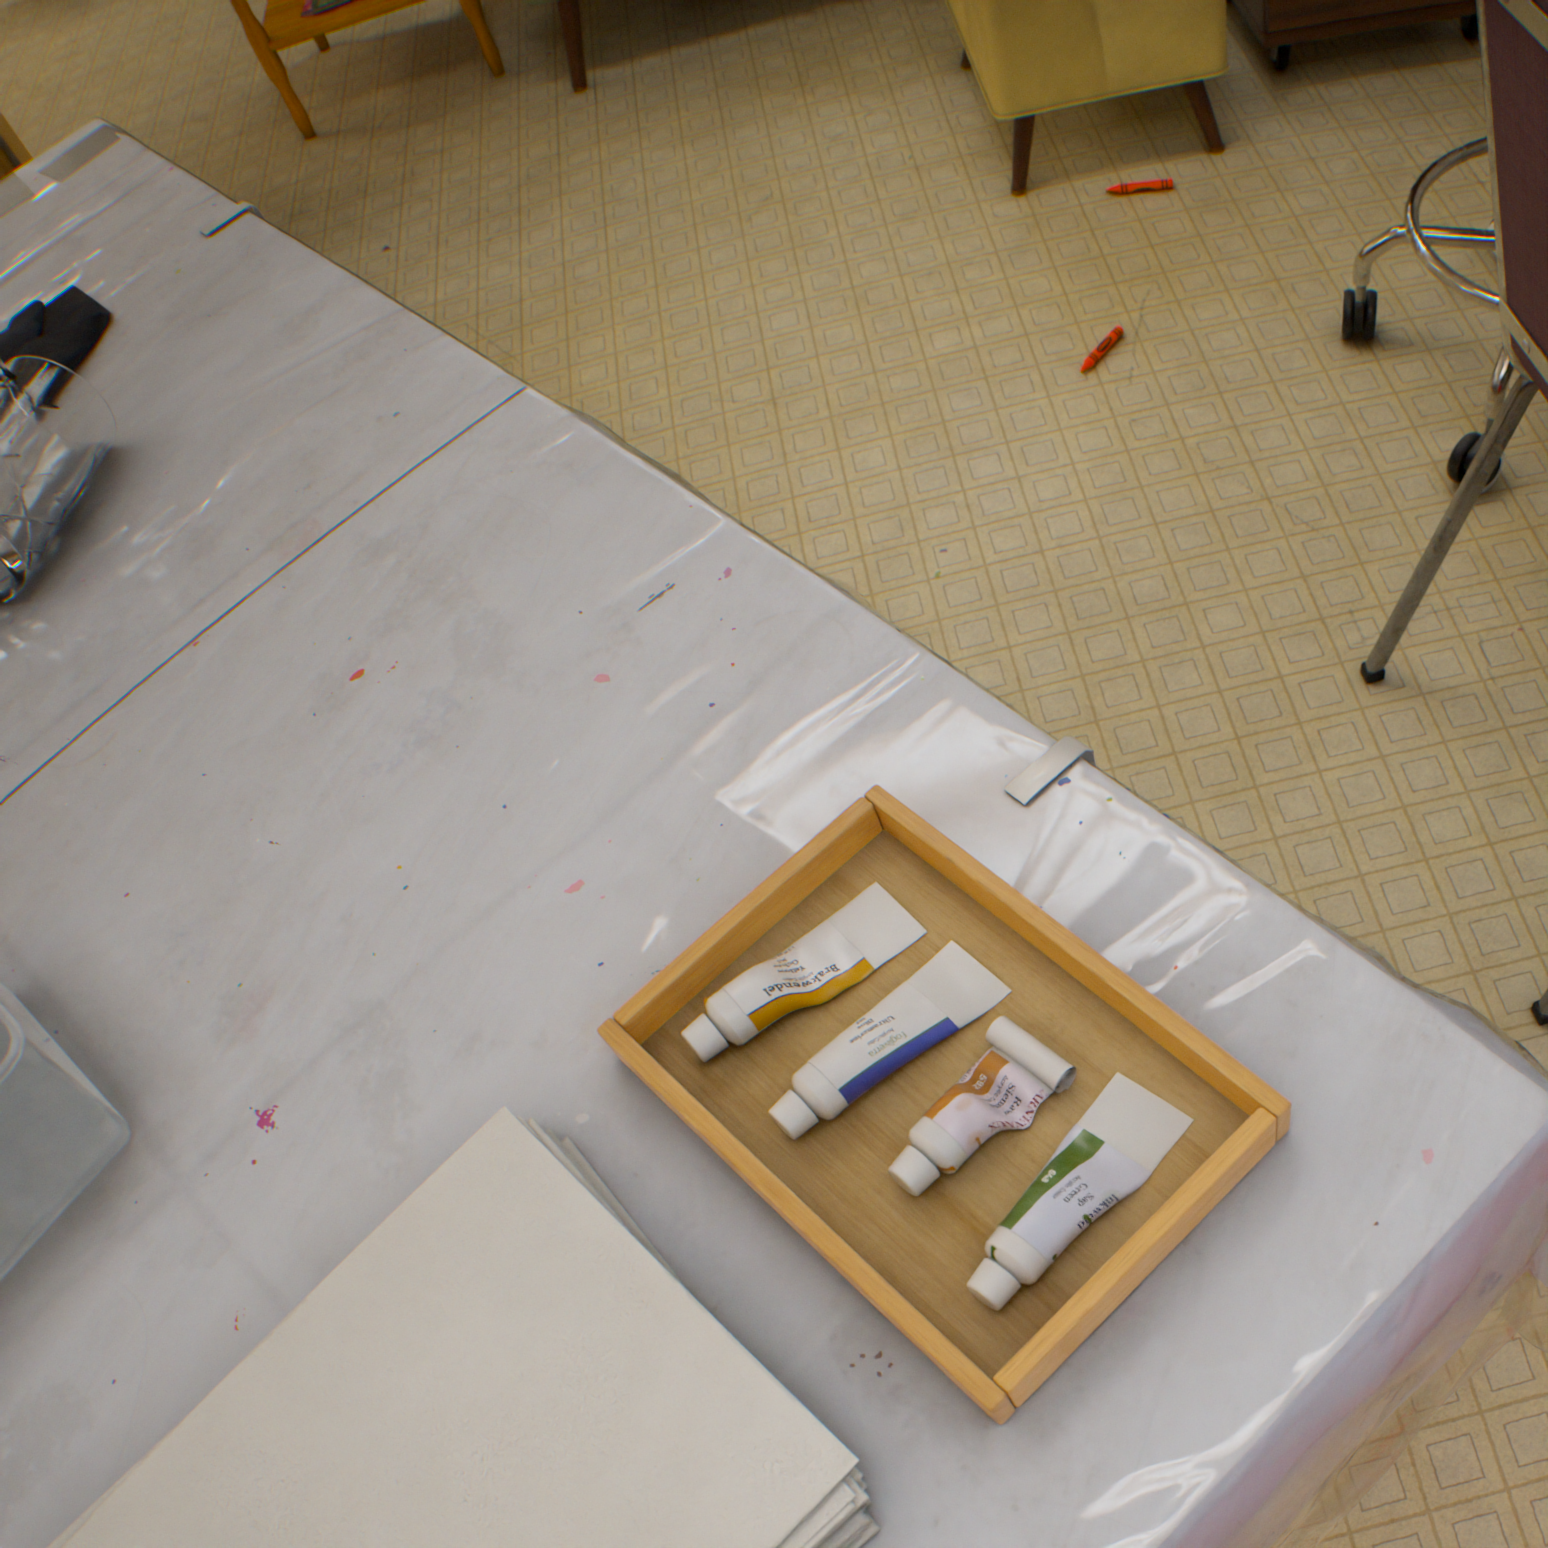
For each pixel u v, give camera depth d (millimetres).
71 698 747
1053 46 1781
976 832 649
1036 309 1871
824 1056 577
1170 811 1526
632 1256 556
